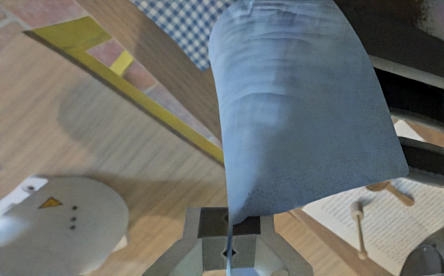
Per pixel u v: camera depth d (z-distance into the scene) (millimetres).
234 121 176
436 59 368
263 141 157
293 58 193
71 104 607
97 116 620
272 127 161
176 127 671
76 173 655
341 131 171
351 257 654
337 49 201
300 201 150
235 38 228
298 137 160
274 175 148
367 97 186
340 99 179
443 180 252
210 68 493
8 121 607
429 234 656
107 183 671
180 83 495
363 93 187
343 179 162
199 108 512
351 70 193
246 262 145
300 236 774
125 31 461
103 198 655
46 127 617
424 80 220
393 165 178
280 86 178
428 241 662
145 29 463
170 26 464
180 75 491
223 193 710
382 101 190
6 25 1246
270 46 204
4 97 592
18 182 649
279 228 759
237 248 140
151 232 723
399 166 179
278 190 147
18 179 647
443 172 261
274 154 152
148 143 651
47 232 568
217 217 142
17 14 1236
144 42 469
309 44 202
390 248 657
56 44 586
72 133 626
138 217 706
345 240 637
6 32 1253
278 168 150
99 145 641
